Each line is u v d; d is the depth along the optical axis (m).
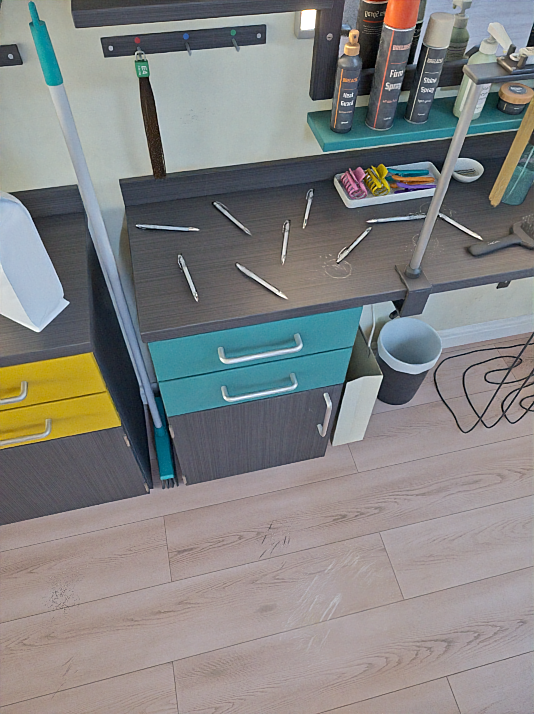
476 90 0.734
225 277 1.029
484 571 1.503
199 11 0.706
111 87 0.971
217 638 1.388
